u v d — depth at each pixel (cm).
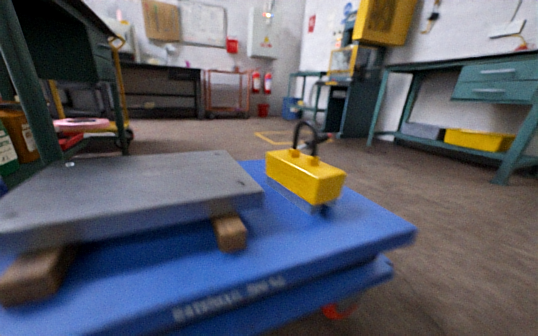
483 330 56.4
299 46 435.3
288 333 51.7
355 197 56.5
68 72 107.2
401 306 60.2
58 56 104.1
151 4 321.4
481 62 155.8
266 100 448.6
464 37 204.7
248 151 196.5
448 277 71.2
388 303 60.7
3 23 52.7
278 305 40.0
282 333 51.6
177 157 55.1
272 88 444.5
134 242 36.2
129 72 342.1
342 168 166.6
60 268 28.3
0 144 85.9
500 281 71.6
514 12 176.7
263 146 216.2
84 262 31.9
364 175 154.8
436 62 179.1
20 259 27.3
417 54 240.2
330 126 305.9
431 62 181.8
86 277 29.6
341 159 189.0
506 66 145.6
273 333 51.5
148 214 32.9
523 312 62.1
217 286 29.2
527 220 109.0
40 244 28.5
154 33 334.1
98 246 35.0
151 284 28.9
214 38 370.5
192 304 28.2
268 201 52.1
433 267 74.7
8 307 25.3
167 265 32.1
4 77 130.9
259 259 34.2
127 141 181.3
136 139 215.6
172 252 34.6
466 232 95.7
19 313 25.2
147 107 338.5
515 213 114.9
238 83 414.2
